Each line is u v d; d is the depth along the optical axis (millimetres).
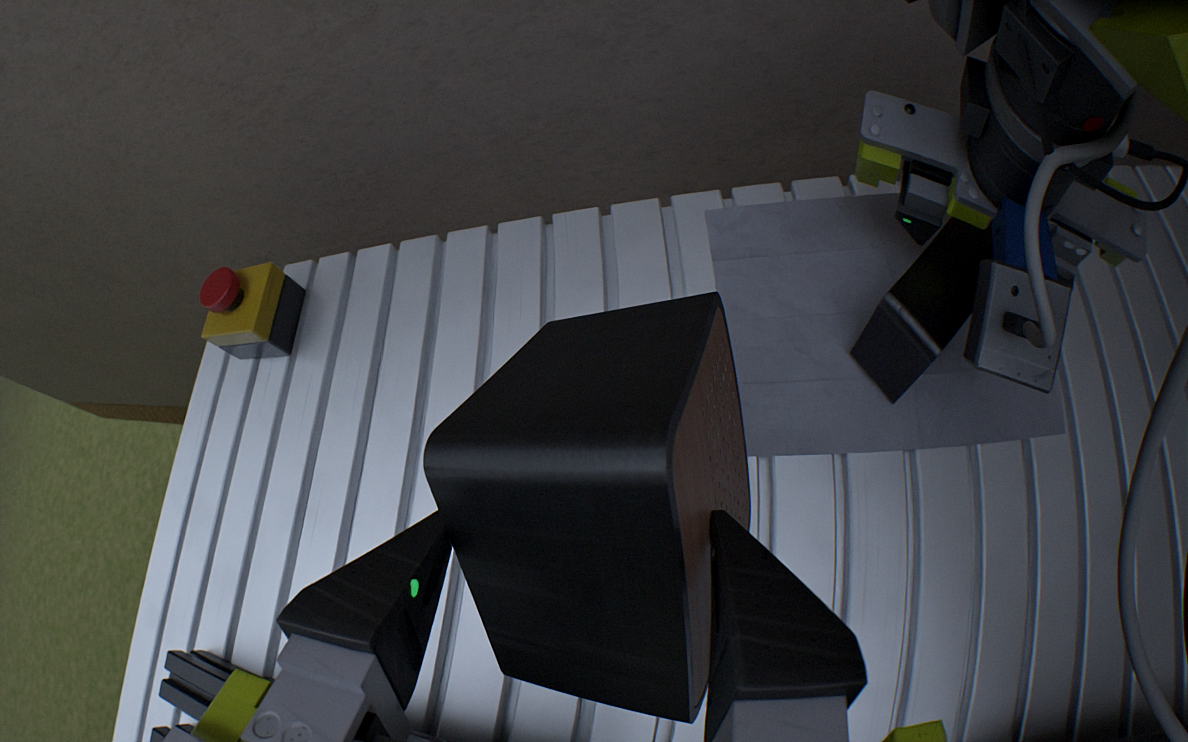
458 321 378
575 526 107
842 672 53
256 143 484
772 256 258
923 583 143
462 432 132
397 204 533
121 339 1180
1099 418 79
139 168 550
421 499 338
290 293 467
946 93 196
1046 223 74
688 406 103
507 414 130
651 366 117
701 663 107
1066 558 78
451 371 365
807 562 190
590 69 327
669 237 317
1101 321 85
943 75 187
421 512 334
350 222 581
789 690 57
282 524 394
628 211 330
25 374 1928
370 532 349
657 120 349
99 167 558
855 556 175
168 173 552
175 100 442
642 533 95
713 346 129
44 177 592
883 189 218
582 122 375
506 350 346
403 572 123
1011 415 131
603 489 98
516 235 378
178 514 466
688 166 380
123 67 409
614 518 99
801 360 229
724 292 270
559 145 405
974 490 142
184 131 482
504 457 118
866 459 188
